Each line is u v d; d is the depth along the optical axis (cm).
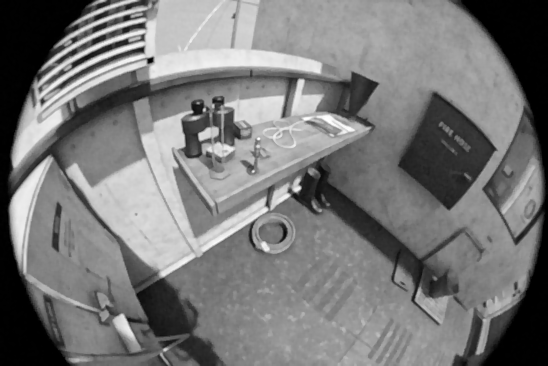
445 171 73.4
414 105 85.5
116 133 34.6
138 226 61.9
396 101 95.2
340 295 103.4
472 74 31.8
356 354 70.1
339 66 112.3
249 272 108.2
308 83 85.1
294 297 100.1
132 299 34.4
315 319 90.0
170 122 48.7
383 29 64.8
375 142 126.6
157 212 67.5
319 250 128.2
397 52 70.6
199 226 99.1
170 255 92.7
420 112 84.5
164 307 76.8
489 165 49.2
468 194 72.9
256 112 75.6
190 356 58.7
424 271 115.3
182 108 48.7
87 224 28.9
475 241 69.5
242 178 46.2
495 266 46.1
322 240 135.1
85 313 10.7
